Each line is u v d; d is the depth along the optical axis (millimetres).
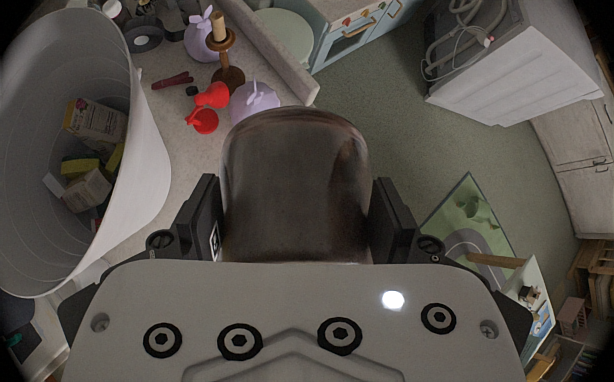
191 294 58
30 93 243
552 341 1626
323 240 123
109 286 57
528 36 730
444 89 1342
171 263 65
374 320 54
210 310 55
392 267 67
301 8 991
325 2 917
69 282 312
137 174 233
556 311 1660
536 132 1673
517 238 1596
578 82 811
